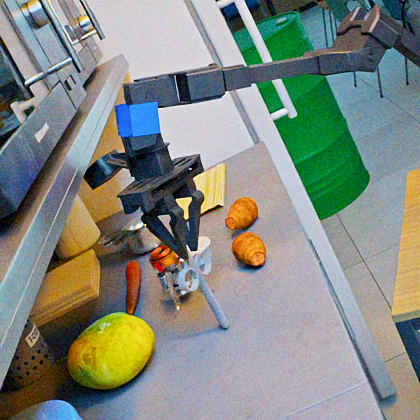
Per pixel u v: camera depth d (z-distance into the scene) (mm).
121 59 1466
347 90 4856
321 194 3200
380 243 2801
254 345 878
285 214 1189
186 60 1567
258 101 1609
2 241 572
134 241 1303
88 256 1371
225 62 1573
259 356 851
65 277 1327
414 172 1345
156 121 826
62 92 895
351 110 4433
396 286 1035
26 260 534
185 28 1540
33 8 911
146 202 804
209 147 1643
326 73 878
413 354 1002
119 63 1415
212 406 804
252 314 948
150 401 873
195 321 1006
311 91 3084
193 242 902
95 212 1688
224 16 8657
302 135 3101
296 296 936
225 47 1560
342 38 932
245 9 1565
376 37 867
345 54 861
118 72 1353
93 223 1544
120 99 1591
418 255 1080
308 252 1030
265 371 817
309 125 3100
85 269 1314
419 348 994
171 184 862
